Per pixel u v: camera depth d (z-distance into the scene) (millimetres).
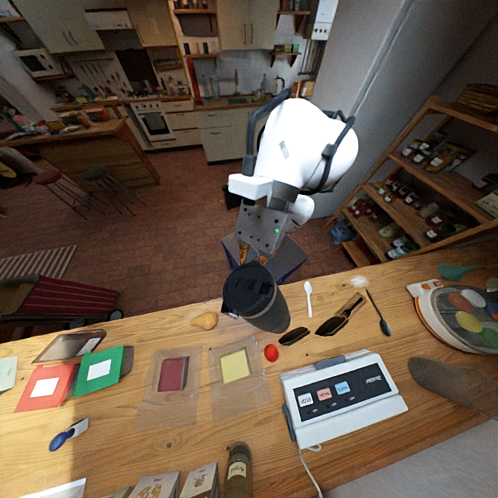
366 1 631
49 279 863
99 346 492
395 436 373
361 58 712
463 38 631
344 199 1642
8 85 1725
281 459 358
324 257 1650
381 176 1250
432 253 685
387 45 620
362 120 899
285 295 583
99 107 1561
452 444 331
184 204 2164
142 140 2801
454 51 670
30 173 2631
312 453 362
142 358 474
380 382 388
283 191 161
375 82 735
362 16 662
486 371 443
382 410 359
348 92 821
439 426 367
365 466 324
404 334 504
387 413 356
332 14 1600
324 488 308
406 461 324
